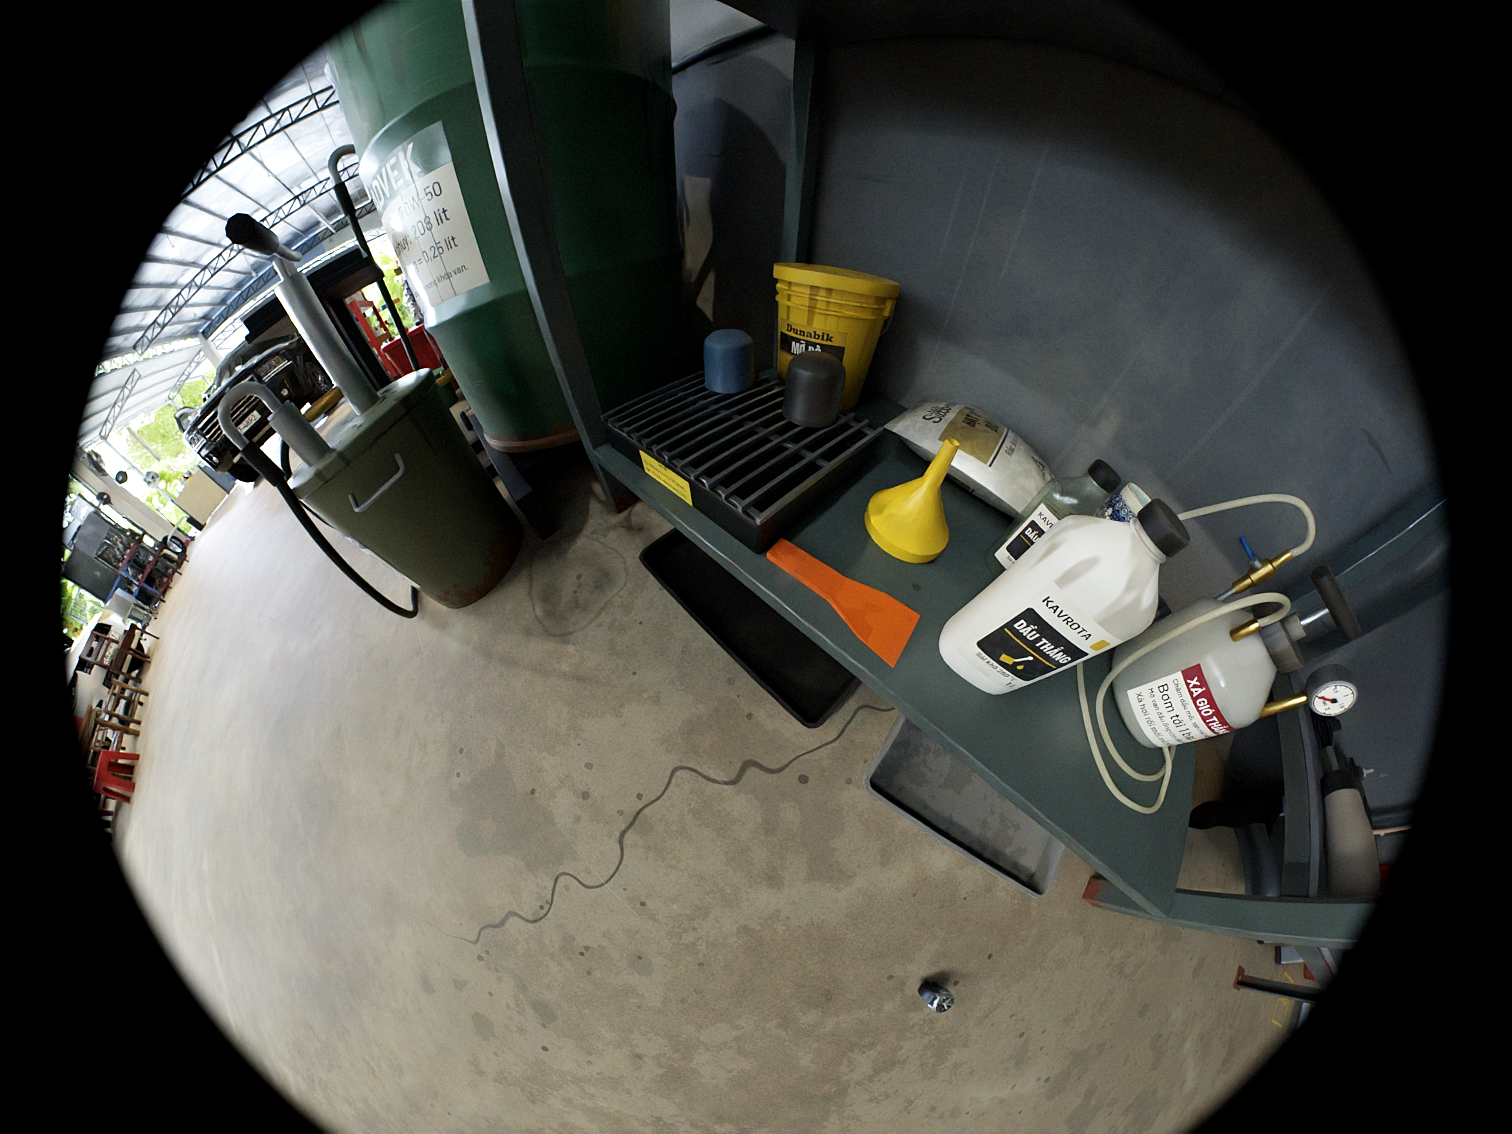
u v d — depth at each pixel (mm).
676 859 295
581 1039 135
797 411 359
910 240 321
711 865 295
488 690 380
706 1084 116
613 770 347
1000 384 405
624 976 202
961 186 204
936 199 241
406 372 770
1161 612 313
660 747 368
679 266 429
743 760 366
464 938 180
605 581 490
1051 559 150
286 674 296
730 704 402
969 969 197
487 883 235
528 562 504
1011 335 334
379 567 483
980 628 223
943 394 498
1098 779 203
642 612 465
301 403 1351
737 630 454
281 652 317
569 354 304
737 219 450
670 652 435
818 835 318
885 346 508
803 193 307
